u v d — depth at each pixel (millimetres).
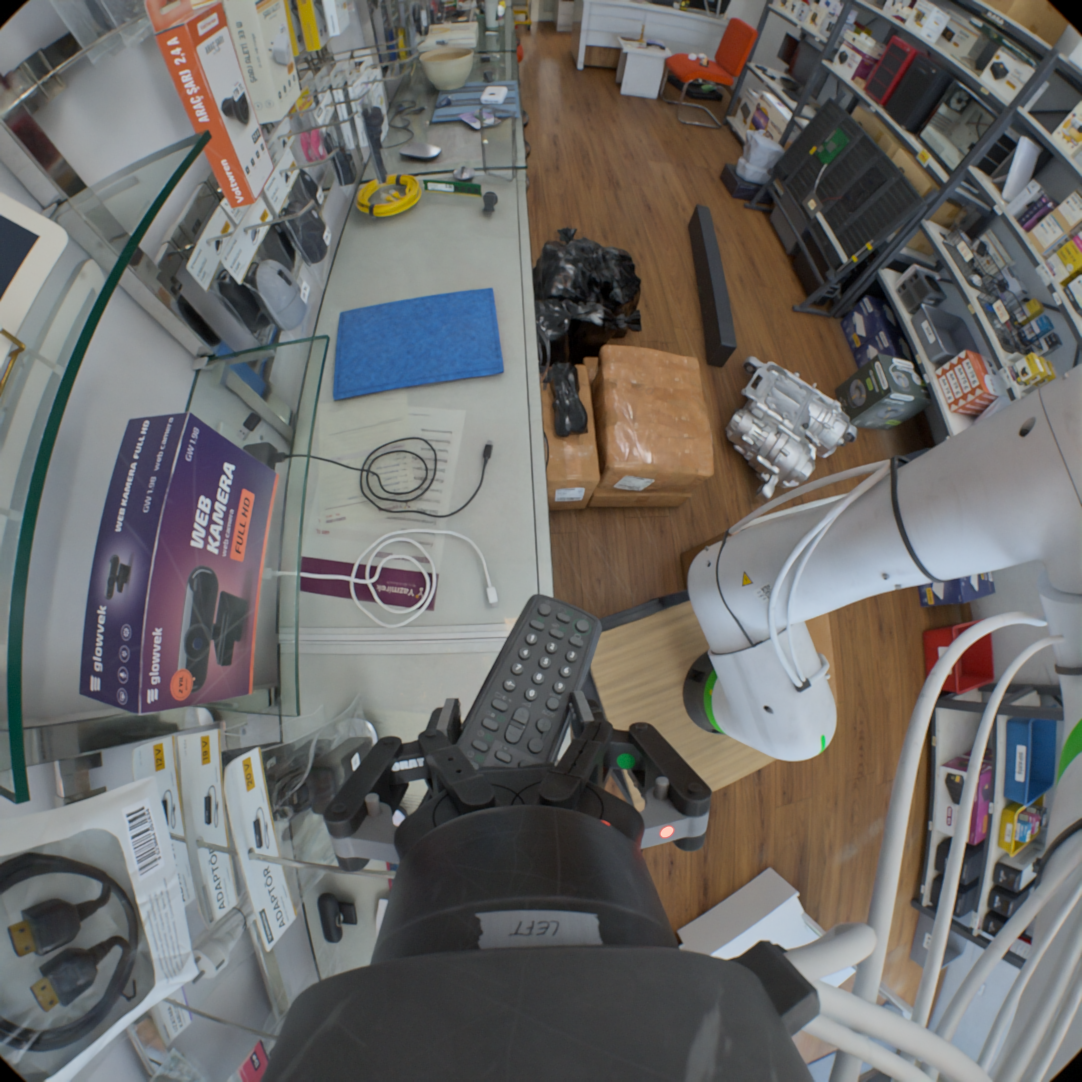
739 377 1765
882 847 84
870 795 1353
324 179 589
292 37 278
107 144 170
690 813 119
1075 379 113
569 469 1263
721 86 2001
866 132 1277
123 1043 106
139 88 170
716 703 549
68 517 223
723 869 1289
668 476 1268
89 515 245
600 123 2290
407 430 583
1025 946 621
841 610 1537
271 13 174
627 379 1284
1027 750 875
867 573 281
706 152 2264
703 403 1313
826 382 1796
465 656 517
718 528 1594
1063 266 608
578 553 1551
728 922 1132
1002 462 160
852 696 1455
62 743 174
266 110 258
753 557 398
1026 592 1172
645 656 670
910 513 230
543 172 2083
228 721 388
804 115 1633
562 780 127
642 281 1875
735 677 462
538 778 140
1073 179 506
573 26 2402
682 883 1276
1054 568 145
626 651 671
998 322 955
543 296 1518
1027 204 647
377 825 119
